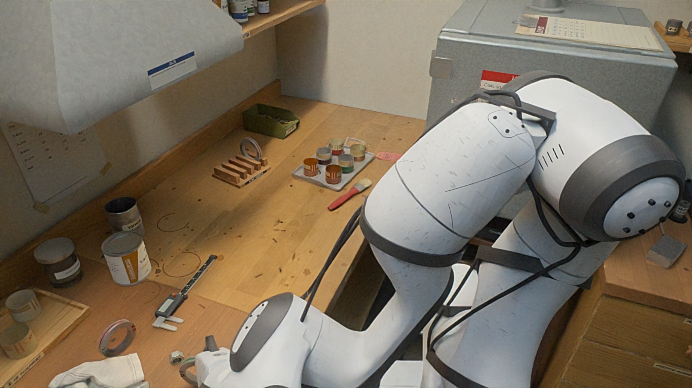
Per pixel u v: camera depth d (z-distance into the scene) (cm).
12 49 66.8
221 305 100.3
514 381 54.4
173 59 82.4
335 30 181.7
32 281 104.9
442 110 116.4
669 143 158.7
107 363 83.9
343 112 188.5
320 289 105.1
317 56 190.8
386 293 219.5
